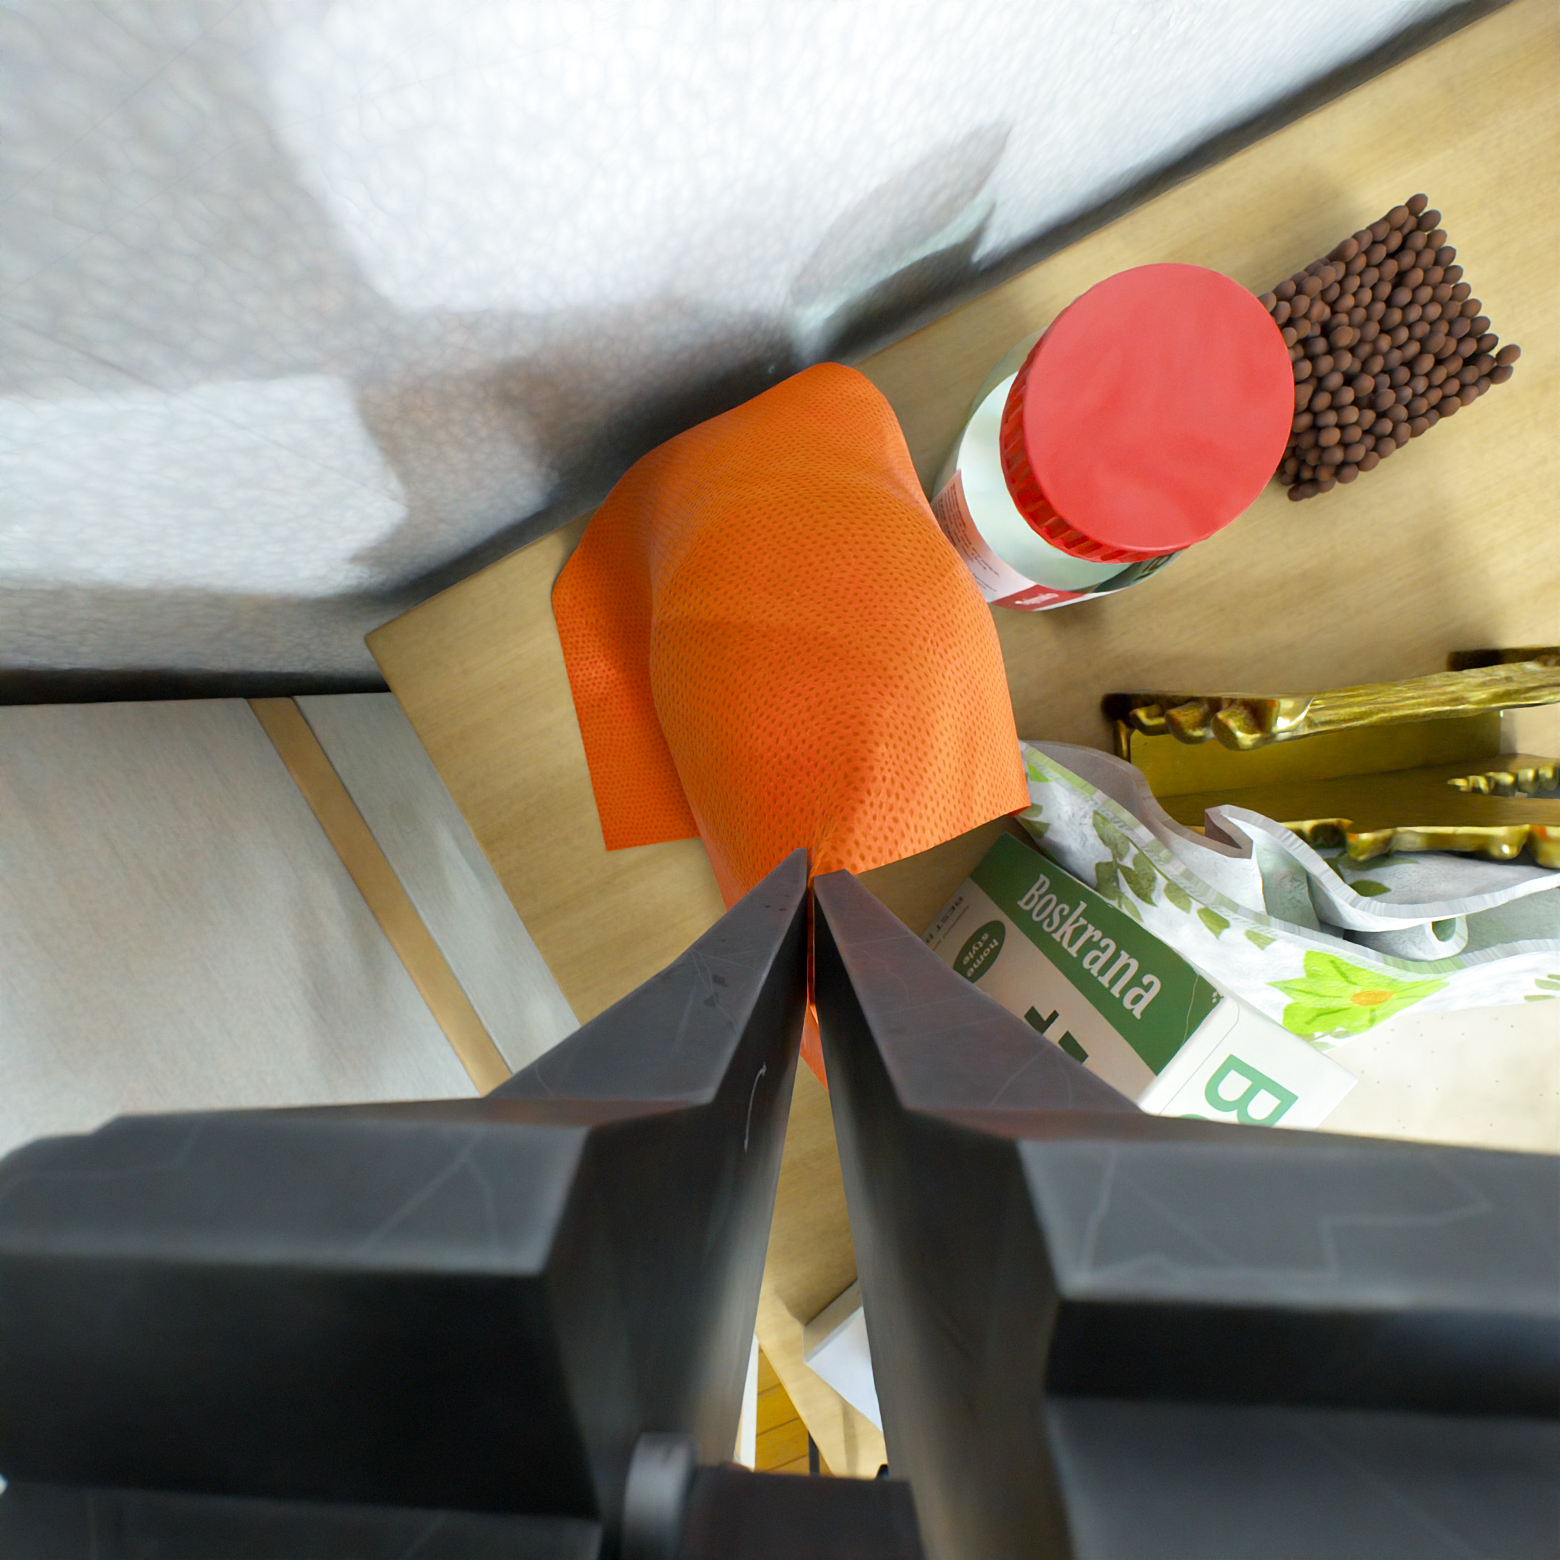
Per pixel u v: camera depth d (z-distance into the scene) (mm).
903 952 72
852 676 121
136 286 106
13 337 104
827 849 96
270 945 219
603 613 247
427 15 91
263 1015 206
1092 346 155
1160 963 150
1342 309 215
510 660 256
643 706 256
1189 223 233
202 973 195
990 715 140
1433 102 227
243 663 263
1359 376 218
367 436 169
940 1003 62
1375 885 190
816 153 152
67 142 85
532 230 134
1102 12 154
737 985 66
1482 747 248
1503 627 249
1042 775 221
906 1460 56
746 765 126
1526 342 236
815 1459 357
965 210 207
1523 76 225
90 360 114
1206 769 251
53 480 134
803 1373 295
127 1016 172
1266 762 250
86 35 77
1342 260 212
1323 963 191
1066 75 169
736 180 148
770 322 213
